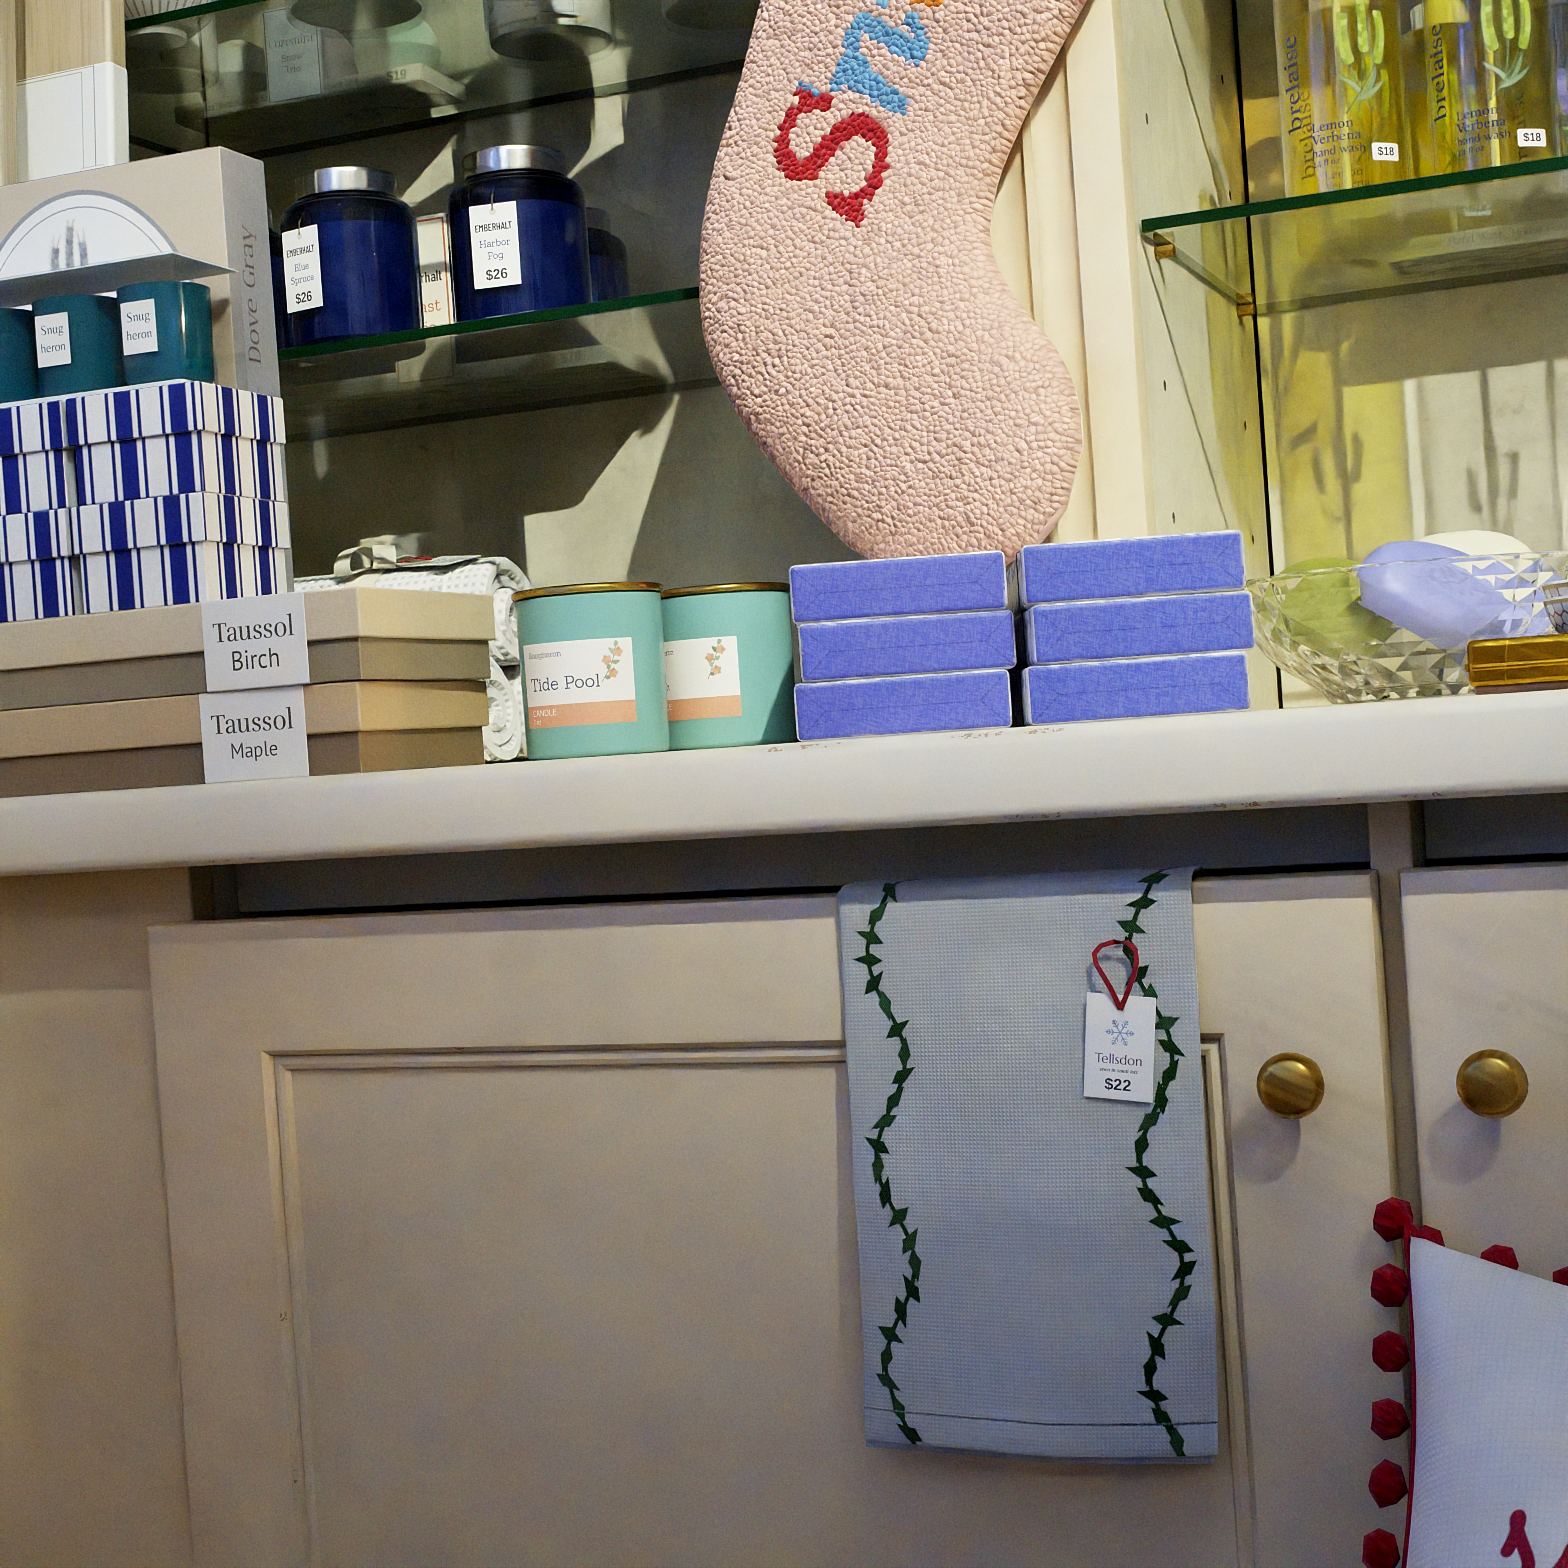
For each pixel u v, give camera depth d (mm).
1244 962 1010
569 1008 1133
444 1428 1179
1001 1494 1070
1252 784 966
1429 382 1518
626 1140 1134
